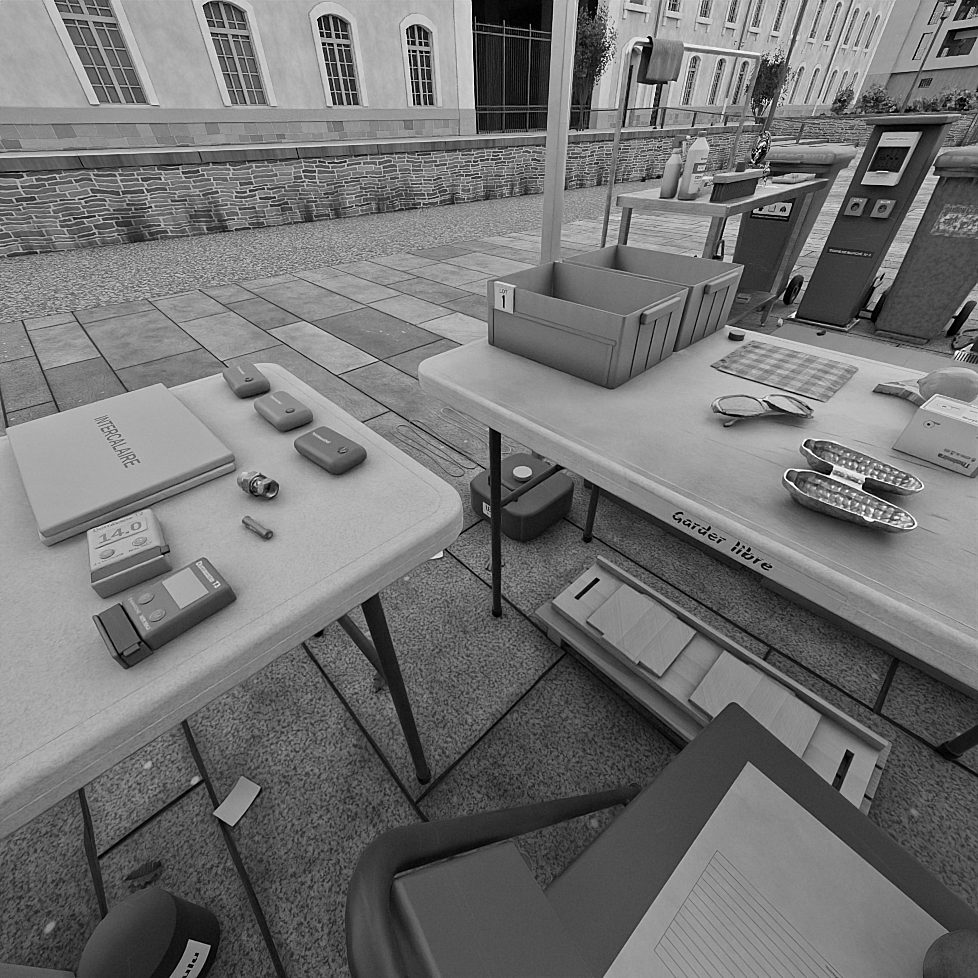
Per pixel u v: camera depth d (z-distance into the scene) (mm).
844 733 937
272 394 699
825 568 441
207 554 471
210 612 408
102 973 637
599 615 1154
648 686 1044
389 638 615
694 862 494
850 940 447
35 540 493
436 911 247
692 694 992
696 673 1042
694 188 1960
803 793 543
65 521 482
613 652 1098
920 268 2519
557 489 1500
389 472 576
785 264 2737
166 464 558
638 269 1032
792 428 639
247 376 751
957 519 490
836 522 490
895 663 1150
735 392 725
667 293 795
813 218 2896
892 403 687
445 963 225
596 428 649
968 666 383
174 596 403
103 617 389
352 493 545
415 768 907
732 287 881
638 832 516
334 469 560
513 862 345
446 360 846
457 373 801
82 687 362
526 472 1514
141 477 538
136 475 541
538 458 1709
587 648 1122
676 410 685
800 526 486
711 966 435
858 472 546
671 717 990
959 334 2764
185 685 365
